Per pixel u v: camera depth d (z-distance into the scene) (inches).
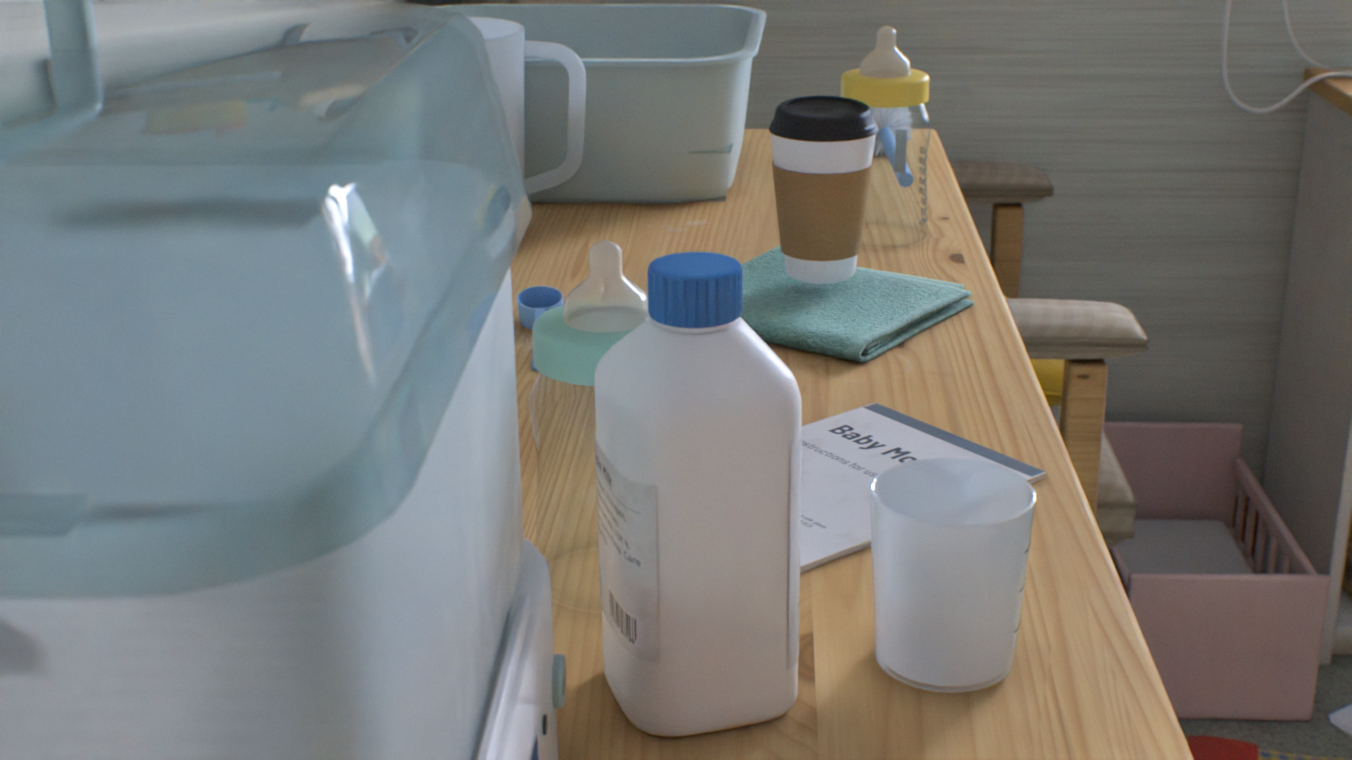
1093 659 26.04
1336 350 88.66
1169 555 95.98
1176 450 99.25
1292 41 91.19
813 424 34.72
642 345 23.04
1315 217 92.23
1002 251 93.38
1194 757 82.76
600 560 24.78
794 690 24.59
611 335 26.37
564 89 50.16
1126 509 75.15
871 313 40.38
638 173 51.16
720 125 50.94
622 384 22.86
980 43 94.29
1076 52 94.20
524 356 39.12
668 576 23.11
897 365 38.28
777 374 22.89
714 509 22.91
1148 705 24.79
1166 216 97.23
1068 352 68.17
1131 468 99.80
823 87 95.60
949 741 23.97
